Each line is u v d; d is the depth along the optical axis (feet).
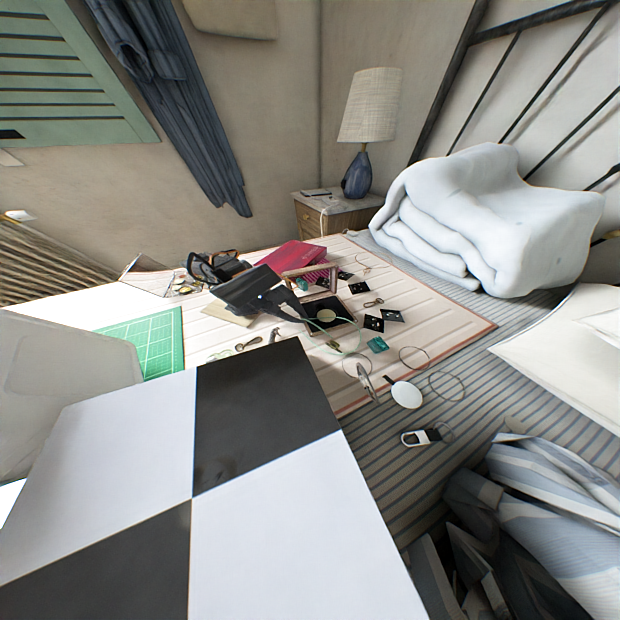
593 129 1.043
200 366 0.436
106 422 0.355
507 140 1.335
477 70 1.283
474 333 1.106
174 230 3.359
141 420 0.356
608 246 1.208
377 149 2.257
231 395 0.386
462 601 0.420
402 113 1.818
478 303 1.315
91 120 1.803
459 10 1.215
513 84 1.189
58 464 0.310
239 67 2.072
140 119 1.885
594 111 0.974
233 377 0.415
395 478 0.665
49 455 0.319
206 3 1.595
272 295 0.753
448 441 0.738
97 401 0.383
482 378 0.919
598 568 0.345
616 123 0.981
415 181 1.175
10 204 2.257
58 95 1.628
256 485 0.287
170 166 2.564
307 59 2.229
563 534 0.392
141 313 1.296
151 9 1.429
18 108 1.632
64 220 2.598
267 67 2.155
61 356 0.517
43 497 0.282
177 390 0.396
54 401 0.428
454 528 0.506
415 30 1.437
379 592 0.218
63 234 2.733
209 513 0.266
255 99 2.341
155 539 0.250
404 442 0.725
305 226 3.157
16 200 2.248
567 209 0.926
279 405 0.370
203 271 0.797
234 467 0.303
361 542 0.245
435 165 1.079
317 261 1.689
